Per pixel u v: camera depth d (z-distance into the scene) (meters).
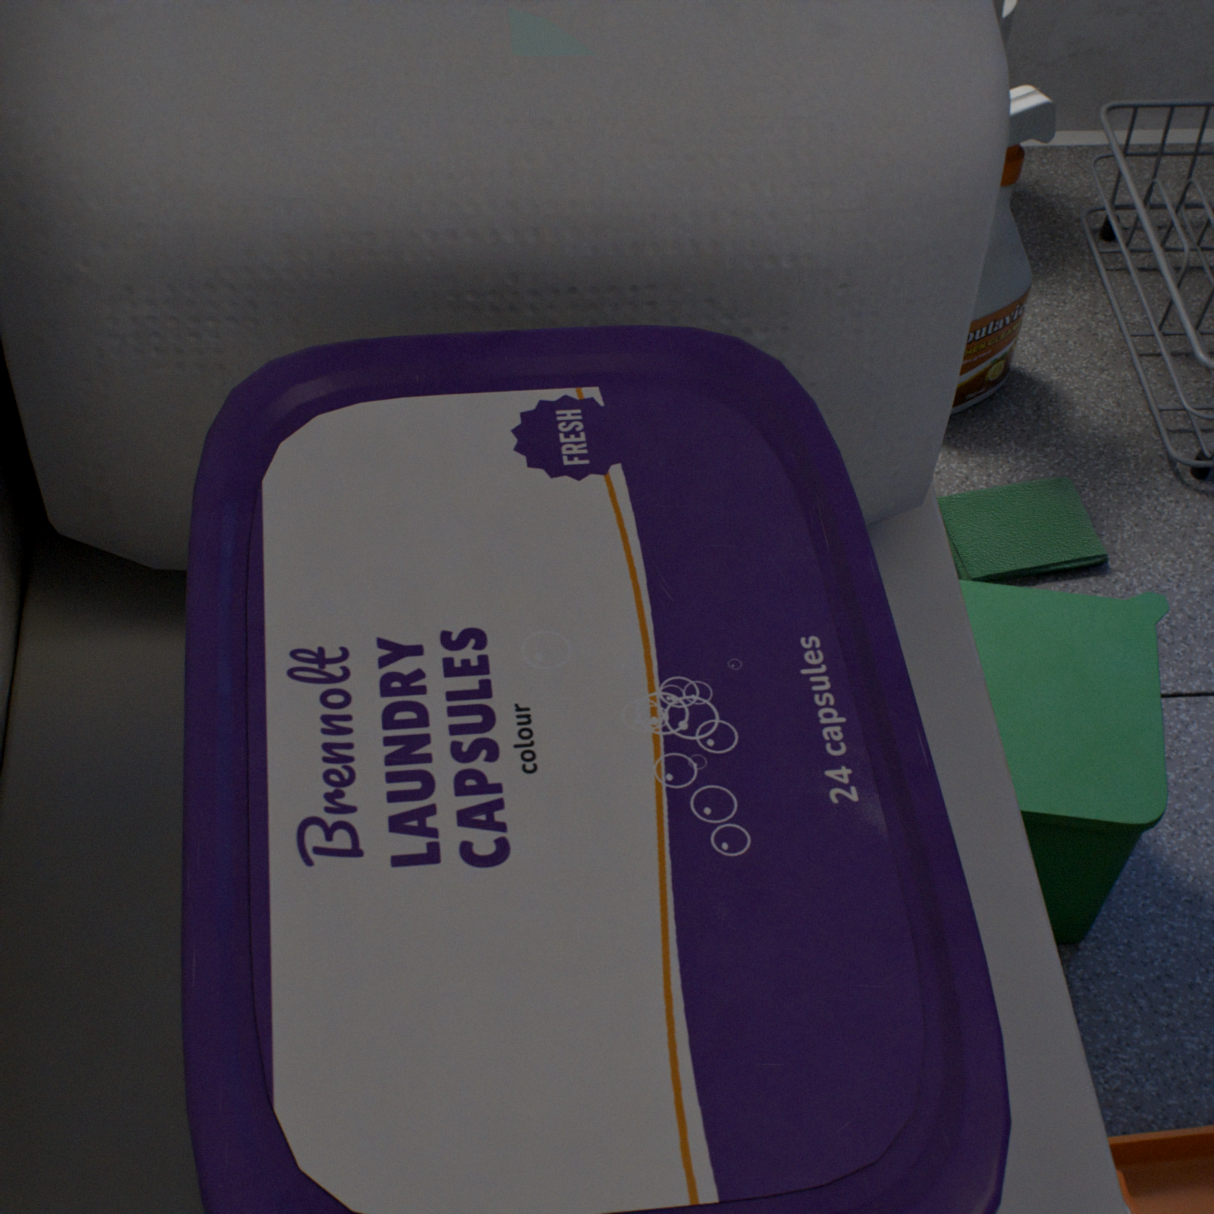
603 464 0.342
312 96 0.390
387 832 0.292
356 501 0.335
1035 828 1.163
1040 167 1.777
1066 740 1.176
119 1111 0.388
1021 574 1.452
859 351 0.416
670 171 0.390
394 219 0.384
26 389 0.410
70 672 0.457
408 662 0.313
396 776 0.299
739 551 0.331
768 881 0.289
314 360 0.354
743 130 0.393
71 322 0.396
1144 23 1.724
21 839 0.427
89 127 0.382
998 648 1.219
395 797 0.296
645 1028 0.273
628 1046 0.271
